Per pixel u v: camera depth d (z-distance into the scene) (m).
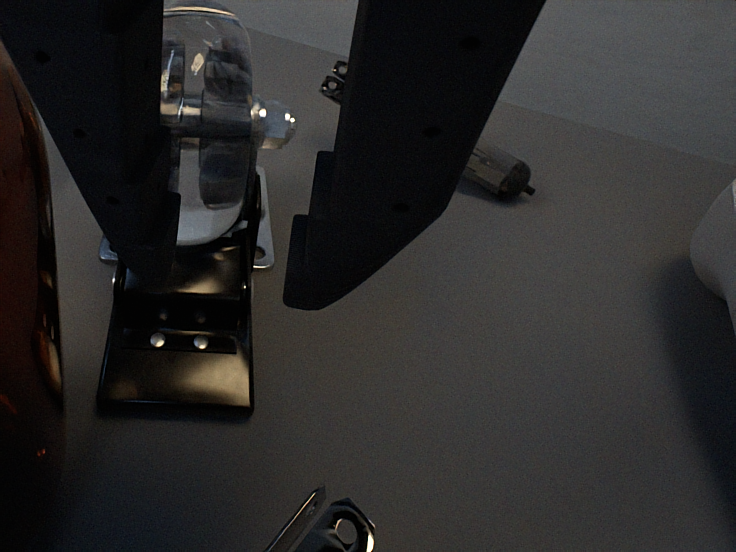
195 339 0.175
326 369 0.182
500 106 0.331
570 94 0.338
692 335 0.204
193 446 0.160
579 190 0.267
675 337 0.202
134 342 0.174
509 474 0.160
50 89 0.069
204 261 0.178
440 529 0.148
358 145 0.064
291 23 0.420
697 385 0.188
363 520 0.111
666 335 0.202
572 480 0.160
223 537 0.143
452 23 0.055
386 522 0.148
